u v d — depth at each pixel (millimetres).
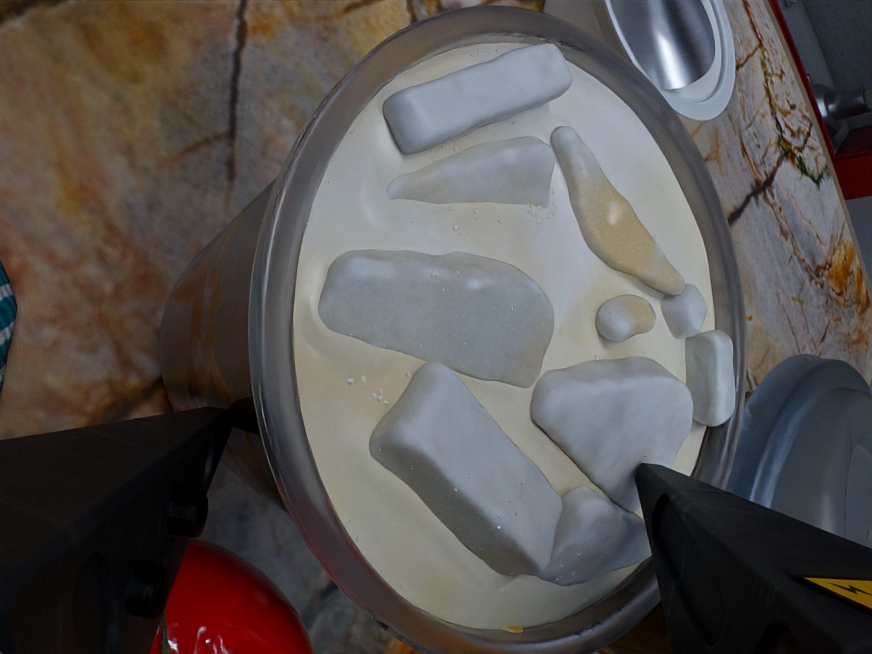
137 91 174
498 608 88
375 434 76
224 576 133
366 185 79
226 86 190
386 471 78
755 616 59
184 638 119
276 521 192
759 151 385
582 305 101
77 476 59
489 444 81
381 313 76
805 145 432
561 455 95
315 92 208
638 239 103
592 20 235
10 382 151
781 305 388
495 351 85
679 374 115
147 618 65
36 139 157
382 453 76
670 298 111
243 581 136
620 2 224
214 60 188
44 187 158
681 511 81
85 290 164
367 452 77
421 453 74
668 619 78
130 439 73
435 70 86
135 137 173
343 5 216
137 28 174
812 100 674
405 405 76
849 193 698
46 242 158
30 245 156
